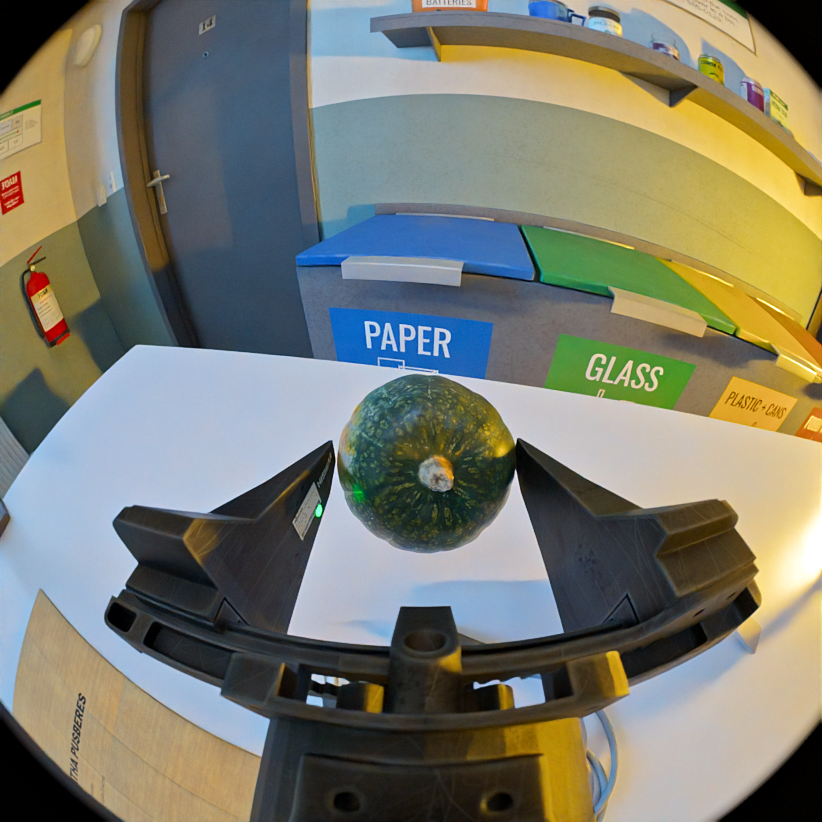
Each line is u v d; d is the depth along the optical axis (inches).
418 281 15.23
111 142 22.17
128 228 33.68
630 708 3.61
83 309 42.09
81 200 29.42
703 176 16.09
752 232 16.66
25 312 26.95
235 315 47.12
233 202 33.58
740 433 9.50
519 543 7.29
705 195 17.27
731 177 14.35
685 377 15.67
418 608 2.09
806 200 9.22
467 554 7.15
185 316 48.87
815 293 14.94
